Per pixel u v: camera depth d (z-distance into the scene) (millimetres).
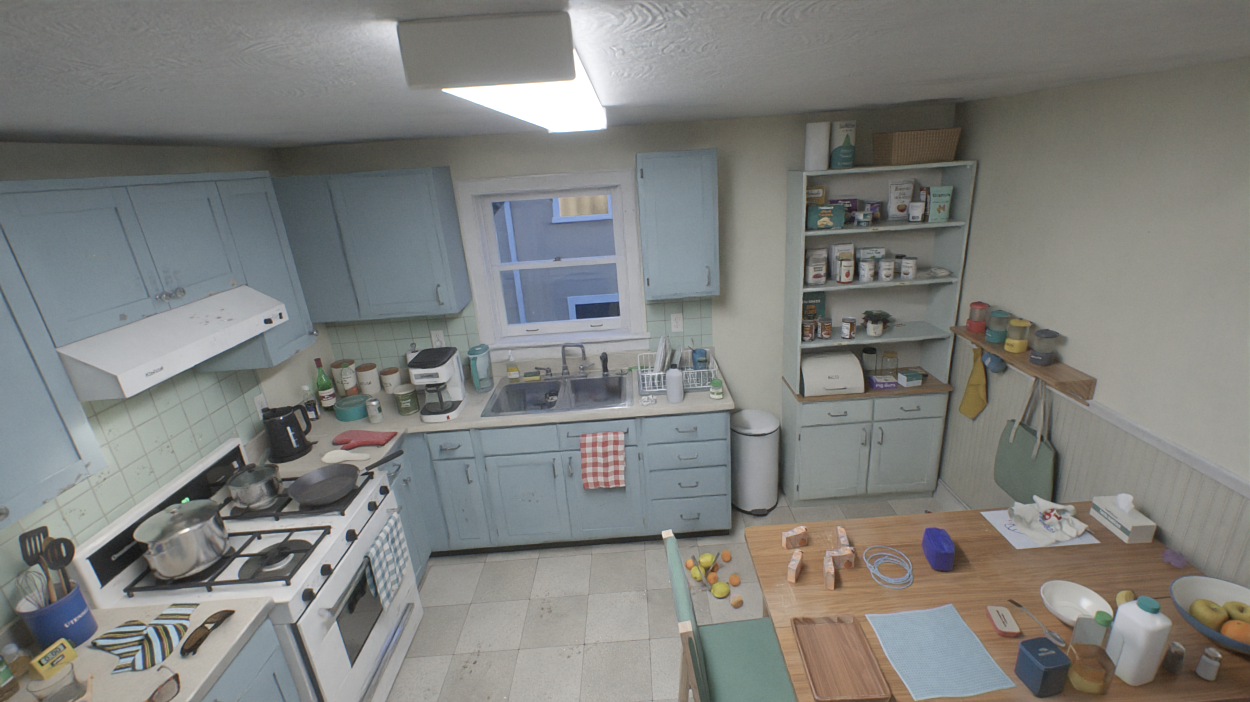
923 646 1566
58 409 1412
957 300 2978
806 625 1650
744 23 720
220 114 1305
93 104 1029
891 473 3291
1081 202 2162
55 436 1407
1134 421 1994
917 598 1731
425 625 2707
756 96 1761
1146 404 1945
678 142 2942
